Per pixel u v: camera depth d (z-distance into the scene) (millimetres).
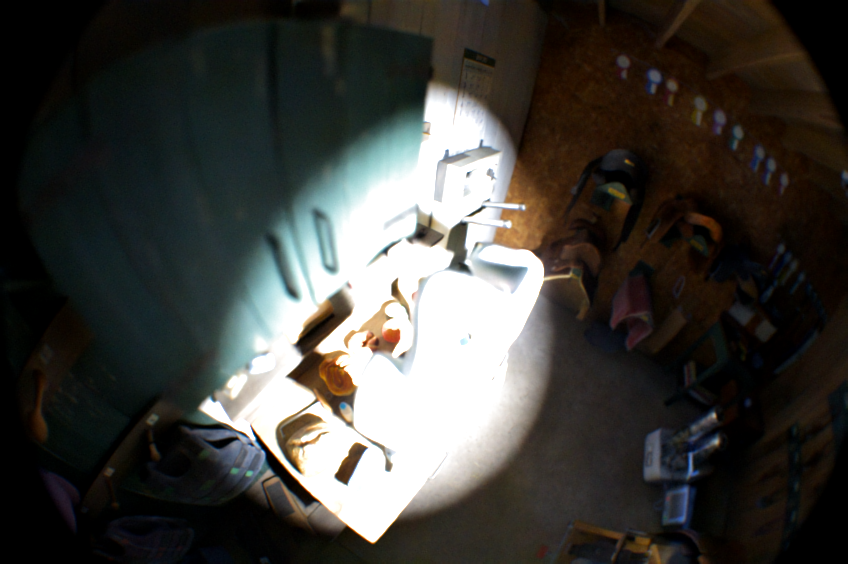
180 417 366
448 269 439
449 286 412
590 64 1092
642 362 1963
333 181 321
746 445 887
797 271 544
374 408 462
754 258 908
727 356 1038
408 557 883
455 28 569
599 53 1002
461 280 414
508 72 1015
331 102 246
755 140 540
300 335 578
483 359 925
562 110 1421
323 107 241
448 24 537
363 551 873
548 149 1659
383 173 401
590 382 1801
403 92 330
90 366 135
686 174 1098
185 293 192
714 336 1312
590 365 1919
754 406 968
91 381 133
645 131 1146
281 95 189
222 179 185
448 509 1124
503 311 372
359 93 270
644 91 983
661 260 1539
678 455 910
